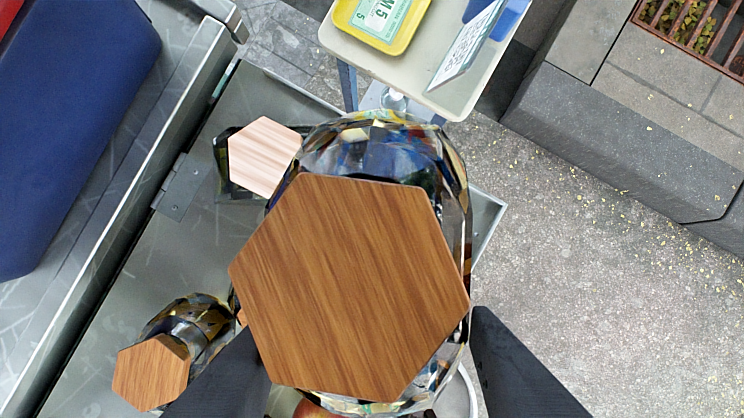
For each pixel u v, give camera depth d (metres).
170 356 0.350
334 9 0.635
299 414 0.414
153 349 0.350
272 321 0.107
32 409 0.489
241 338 0.117
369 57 0.649
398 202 0.104
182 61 0.419
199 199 0.466
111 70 0.375
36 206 0.377
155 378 0.349
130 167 0.416
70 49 0.320
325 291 0.106
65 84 0.333
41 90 0.315
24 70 0.292
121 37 0.365
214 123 0.468
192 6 0.426
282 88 0.470
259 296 0.107
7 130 0.305
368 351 0.105
